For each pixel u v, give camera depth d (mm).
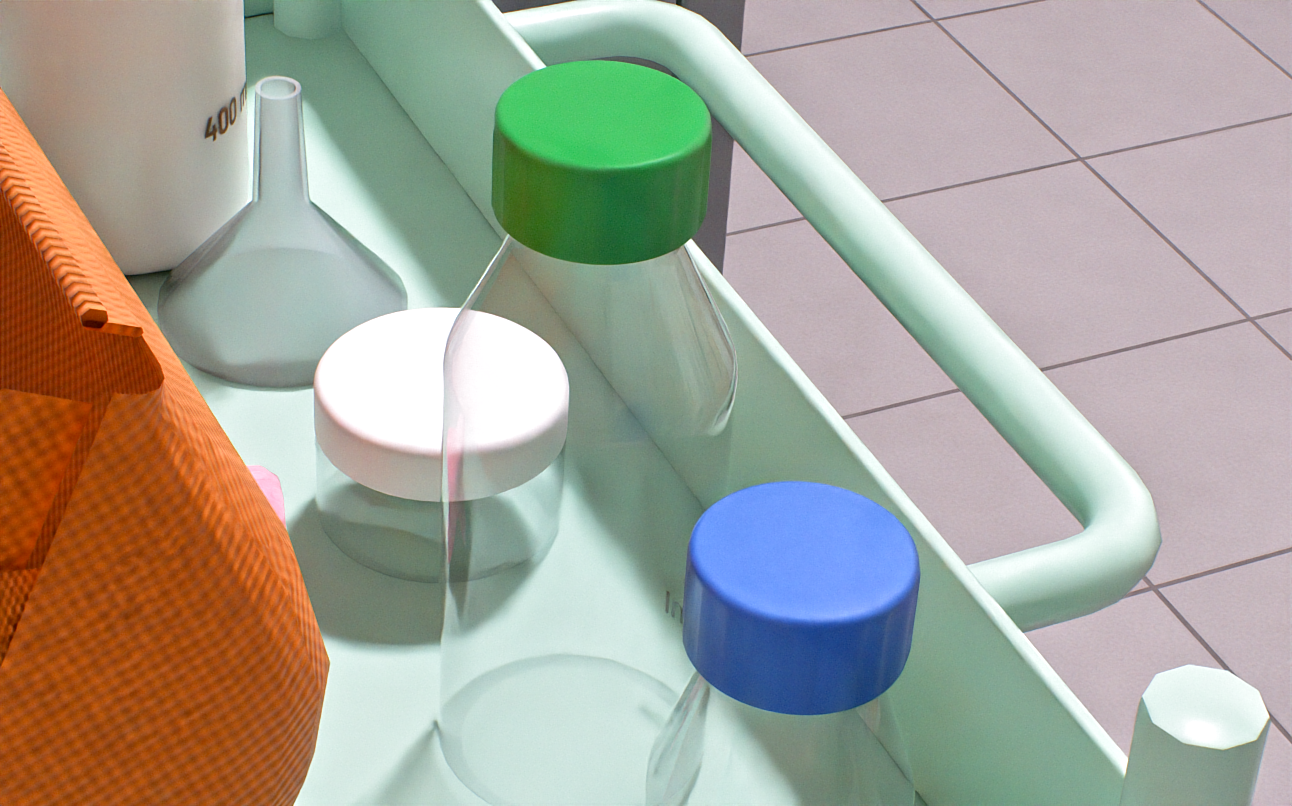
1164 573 1661
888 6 2168
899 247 521
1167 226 1950
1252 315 1872
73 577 312
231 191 567
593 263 399
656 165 392
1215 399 1797
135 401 304
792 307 1851
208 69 545
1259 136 2048
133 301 347
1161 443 1758
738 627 370
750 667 372
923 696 453
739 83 564
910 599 373
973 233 1930
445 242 579
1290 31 2170
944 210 1950
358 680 477
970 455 1739
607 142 396
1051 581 451
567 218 395
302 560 500
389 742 465
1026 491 1714
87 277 318
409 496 484
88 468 305
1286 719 1569
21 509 308
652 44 584
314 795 455
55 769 326
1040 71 2104
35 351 432
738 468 498
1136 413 1781
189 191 556
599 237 396
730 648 372
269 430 528
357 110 617
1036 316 1858
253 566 328
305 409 533
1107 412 1780
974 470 1727
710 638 375
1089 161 2010
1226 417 1783
